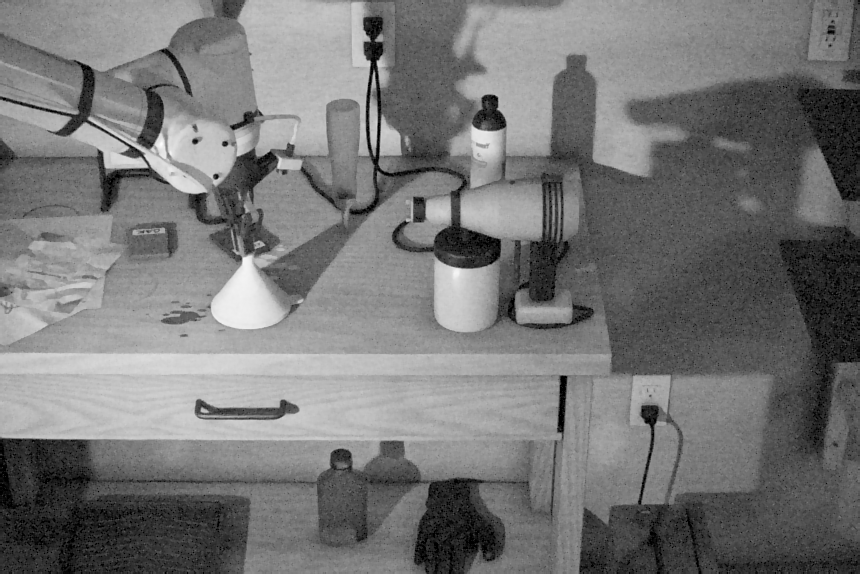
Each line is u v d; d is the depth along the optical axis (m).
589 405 2.483
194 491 3.224
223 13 2.754
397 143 2.892
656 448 3.237
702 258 3.019
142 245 2.626
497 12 2.770
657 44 2.803
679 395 3.174
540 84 2.839
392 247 2.643
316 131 2.878
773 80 2.839
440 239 2.413
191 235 2.669
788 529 3.349
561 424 2.543
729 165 2.923
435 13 2.769
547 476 3.142
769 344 3.117
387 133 2.882
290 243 2.651
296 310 2.489
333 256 2.619
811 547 3.375
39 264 2.587
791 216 2.977
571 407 2.484
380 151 2.900
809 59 2.814
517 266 2.430
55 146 2.884
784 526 3.345
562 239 2.375
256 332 2.439
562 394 2.529
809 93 2.715
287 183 2.815
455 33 2.789
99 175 2.835
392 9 2.759
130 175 2.828
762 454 3.250
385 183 2.818
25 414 2.465
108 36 2.780
